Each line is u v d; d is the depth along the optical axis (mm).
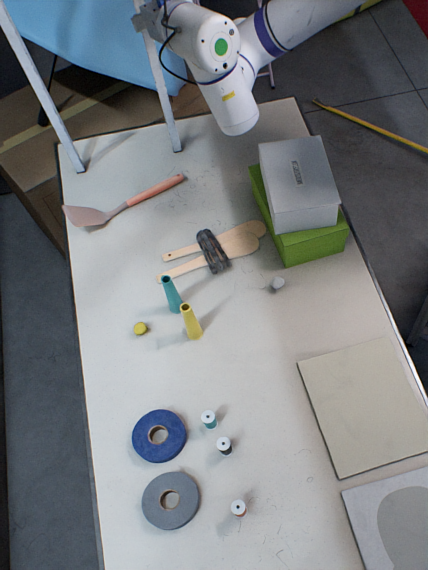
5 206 2416
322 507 1050
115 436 1124
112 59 1420
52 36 1319
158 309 1269
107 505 1058
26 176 1709
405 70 2808
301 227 1234
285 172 1225
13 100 1883
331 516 1041
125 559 1011
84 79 1927
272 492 1065
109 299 1284
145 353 1215
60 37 1322
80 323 1255
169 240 1365
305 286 1292
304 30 1027
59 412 1949
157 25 1020
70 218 1318
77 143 1534
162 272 1319
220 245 1334
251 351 1212
